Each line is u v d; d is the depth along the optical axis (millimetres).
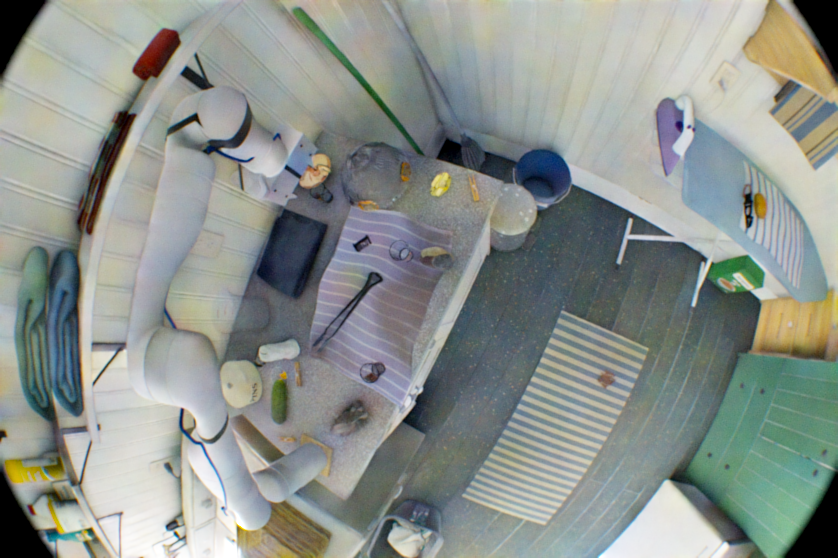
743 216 429
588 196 1389
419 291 634
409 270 648
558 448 1232
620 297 1272
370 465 972
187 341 215
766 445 379
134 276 418
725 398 911
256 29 411
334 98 769
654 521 772
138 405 468
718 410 927
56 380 153
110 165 206
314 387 675
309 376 683
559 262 1393
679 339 1122
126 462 398
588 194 1390
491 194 622
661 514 763
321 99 726
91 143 218
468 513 1295
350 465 619
